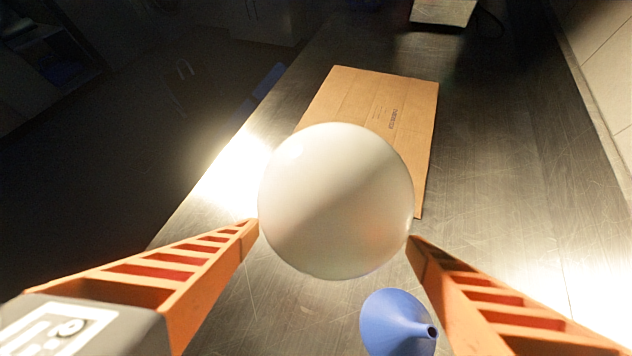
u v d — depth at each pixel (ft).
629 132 0.994
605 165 0.994
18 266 4.124
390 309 0.870
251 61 7.839
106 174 5.258
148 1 7.557
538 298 0.987
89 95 7.080
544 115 1.473
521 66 1.937
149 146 5.715
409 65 2.052
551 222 1.176
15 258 4.211
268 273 1.090
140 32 7.814
